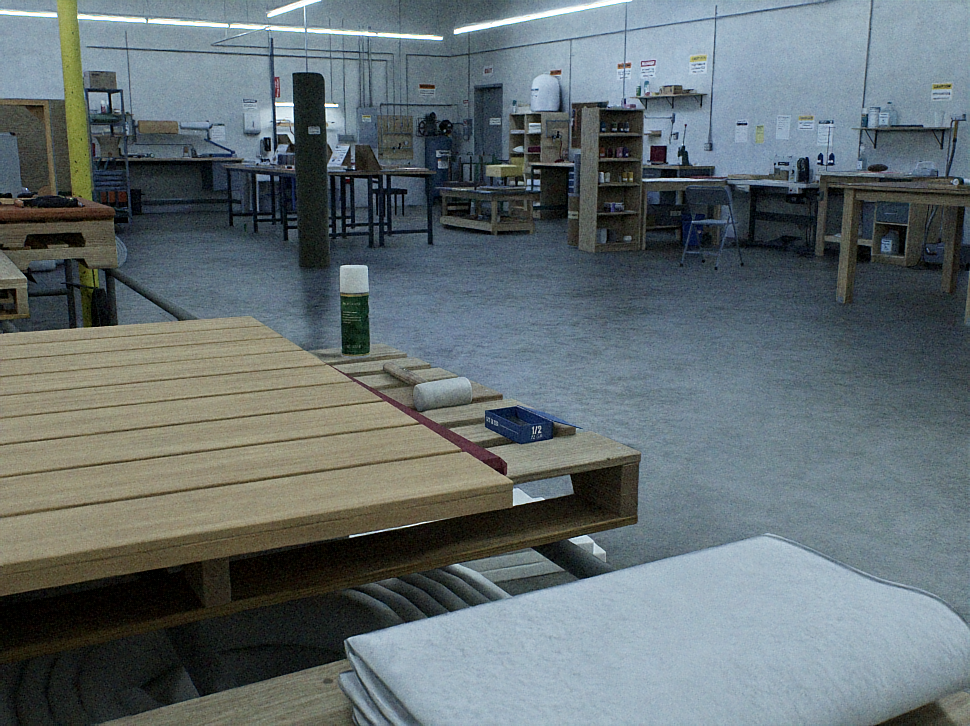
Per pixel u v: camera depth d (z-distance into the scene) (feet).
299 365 6.208
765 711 2.982
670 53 45.200
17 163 27.555
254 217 43.881
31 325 21.965
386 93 61.194
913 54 34.479
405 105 61.941
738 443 13.609
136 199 53.973
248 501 3.869
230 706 3.528
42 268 30.831
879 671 3.214
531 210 44.139
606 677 3.056
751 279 29.875
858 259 35.124
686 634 3.352
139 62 54.035
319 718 3.457
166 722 3.429
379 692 3.210
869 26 35.839
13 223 15.172
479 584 5.803
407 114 61.848
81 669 4.887
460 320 22.826
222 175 54.760
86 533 3.548
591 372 17.750
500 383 16.913
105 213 15.677
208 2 55.187
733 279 29.857
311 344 20.066
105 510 3.768
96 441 4.628
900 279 30.031
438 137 61.436
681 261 32.805
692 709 2.920
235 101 56.885
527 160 53.577
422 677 3.091
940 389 16.645
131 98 54.175
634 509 5.359
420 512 3.947
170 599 4.361
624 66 46.845
